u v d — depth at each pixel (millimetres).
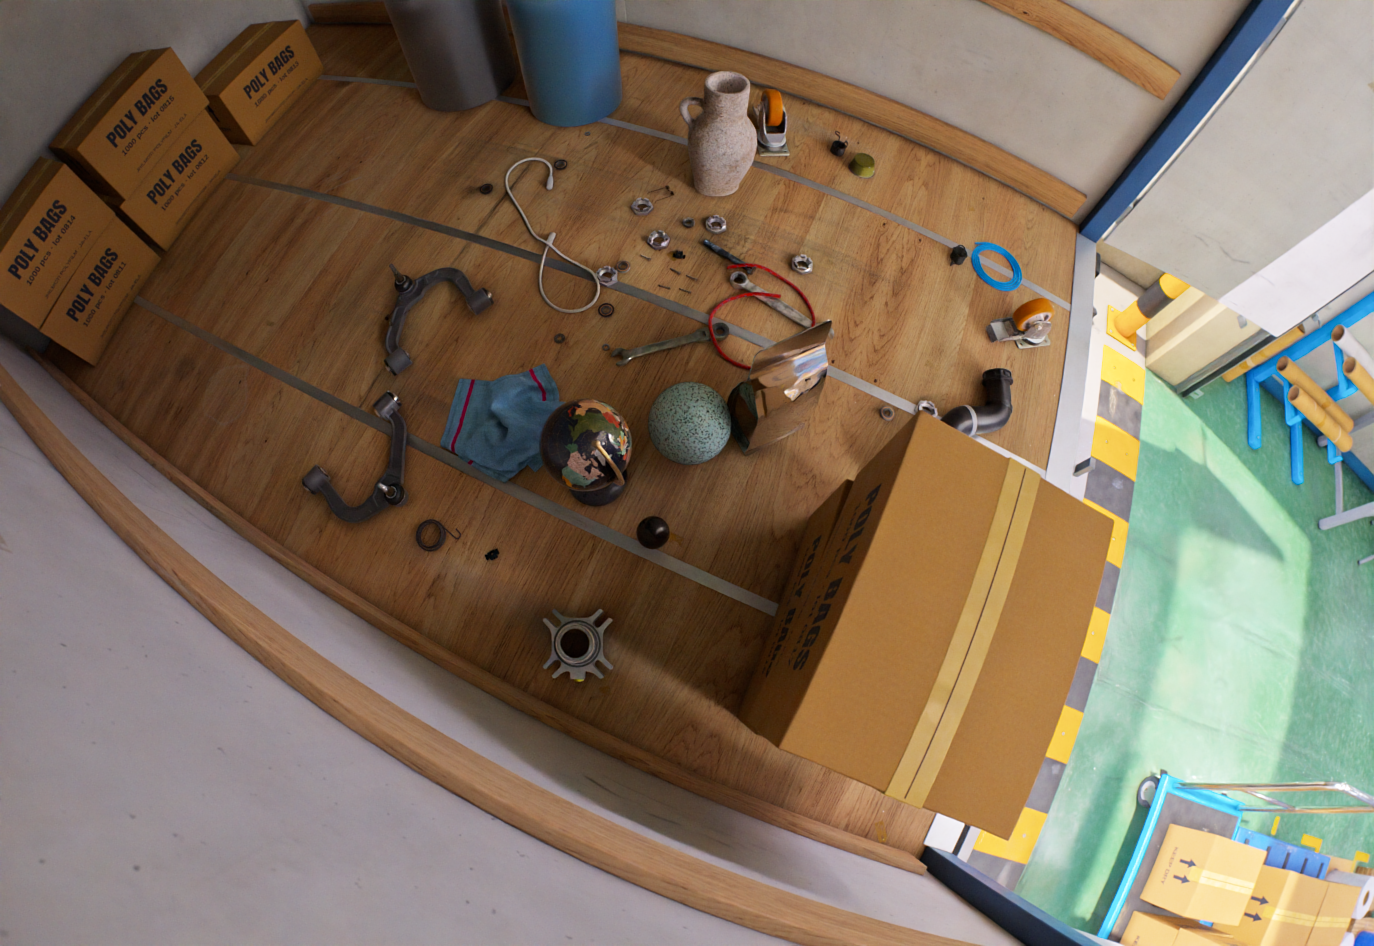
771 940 401
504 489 1126
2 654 187
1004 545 586
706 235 1282
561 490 1126
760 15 1211
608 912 356
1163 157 947
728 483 1127
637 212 1290
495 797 445
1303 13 430
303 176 1384
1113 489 1960
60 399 938
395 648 881
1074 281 1263
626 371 1190
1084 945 458
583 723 976
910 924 543
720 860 581
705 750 1000
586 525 1107
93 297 1143
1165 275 1776
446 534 1105
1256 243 1031
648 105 1411
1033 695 543
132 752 218
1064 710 1747
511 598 1073
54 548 349
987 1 886
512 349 1207
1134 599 1848
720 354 1193
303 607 782
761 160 1350
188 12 1149
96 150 924
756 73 1386
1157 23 697
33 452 506
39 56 748
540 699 1025
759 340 1206
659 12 1311
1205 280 1257
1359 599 1782
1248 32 544
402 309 1220
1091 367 2107
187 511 875
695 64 1435
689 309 1227
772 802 972
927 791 521
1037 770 521
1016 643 558
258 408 1185
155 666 322
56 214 905
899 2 1012
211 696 344
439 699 728
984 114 1187
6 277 834
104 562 413
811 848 792
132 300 1290
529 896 331
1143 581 1865
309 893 214
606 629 1058
